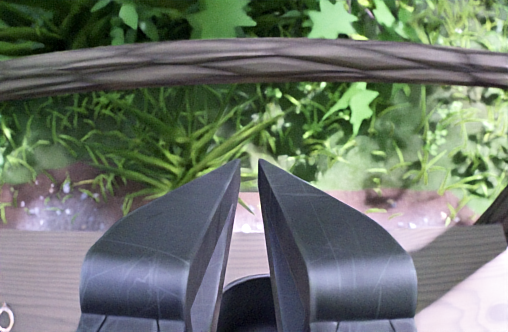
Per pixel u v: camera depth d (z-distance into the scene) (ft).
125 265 0.239
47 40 4.436
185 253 0.253
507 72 1.099
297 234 0.281
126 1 3.904
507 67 1.091
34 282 1.234
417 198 4.390
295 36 5.177
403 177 4.500
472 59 1.094
